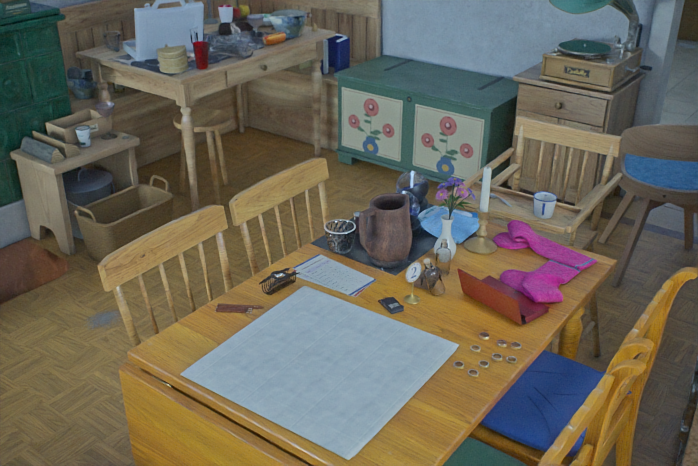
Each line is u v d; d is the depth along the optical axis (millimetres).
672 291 1952
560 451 1412
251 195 2307
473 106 4027
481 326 1889
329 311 1935
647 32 3934
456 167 4253
